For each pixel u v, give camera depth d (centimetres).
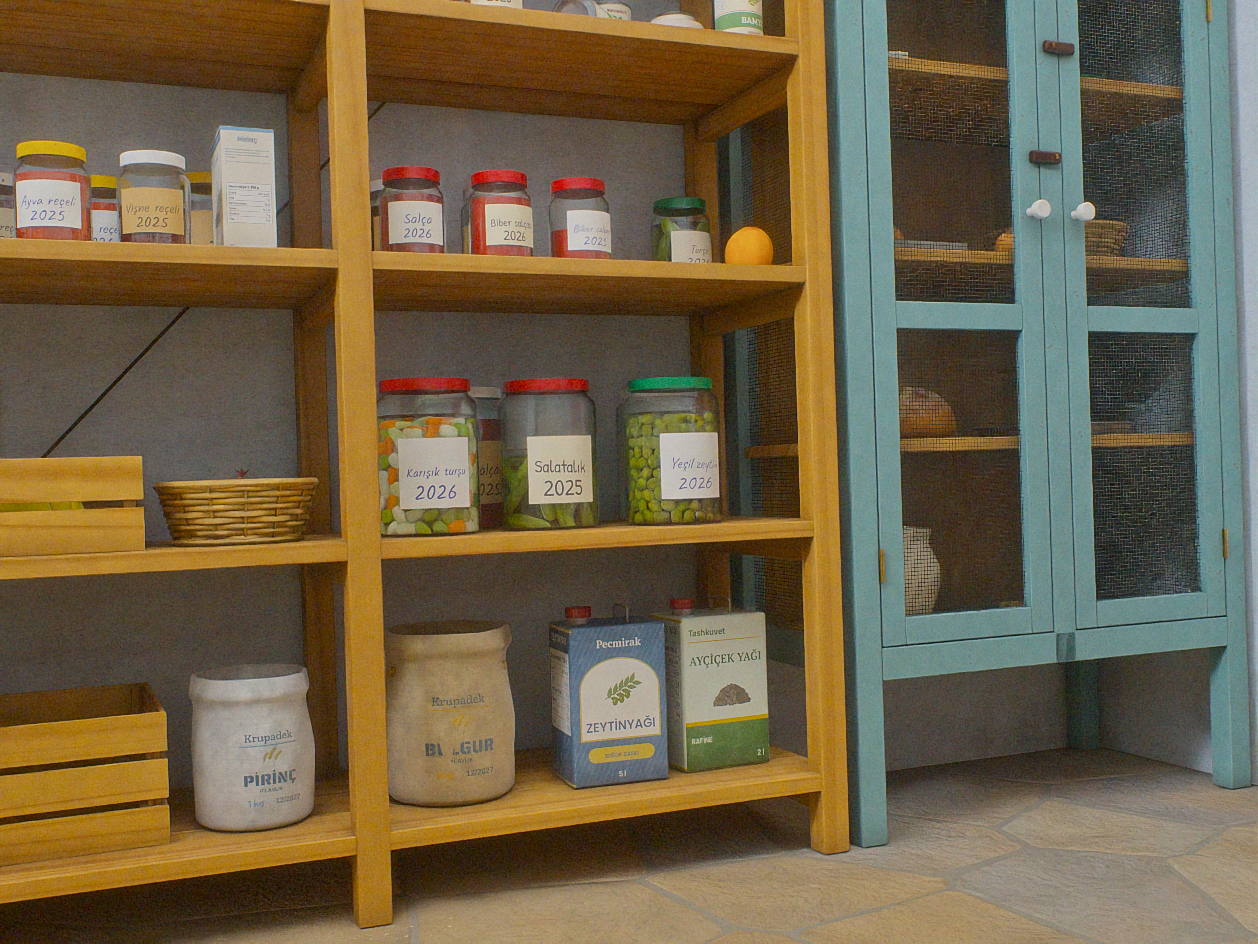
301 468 205.3
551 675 201.8
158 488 175.2
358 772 170.7
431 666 184.3
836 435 198.4
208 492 171.3
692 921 170.3
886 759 251.7
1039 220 213.7
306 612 205.3
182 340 204.1
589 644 193.1
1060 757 258.1
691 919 171.1
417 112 218.7
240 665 189.5
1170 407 225.3
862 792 199.9
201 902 184.3
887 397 202.3
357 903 171.3
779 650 224.5
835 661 197.9
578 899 180.3
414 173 180.5
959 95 209.5
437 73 200.6
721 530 191.2
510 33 183.6
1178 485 225.8
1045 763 253.2
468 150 222.0
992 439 213.1
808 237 196.9
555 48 190.6
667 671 205.1
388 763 188.4
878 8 202.5
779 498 240.8
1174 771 243.1
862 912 172.0
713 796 190.3
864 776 200.0
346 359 170.7
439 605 219.0
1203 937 159.1
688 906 176.6
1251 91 229.1
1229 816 212.0
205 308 205.5
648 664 196.1
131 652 200.7
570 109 222.5
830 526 197.8
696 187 231.6
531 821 179.8
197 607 204.4
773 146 241.2
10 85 195.4
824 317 197.8
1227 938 158.7
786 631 222.4
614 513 231.0
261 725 174.6
